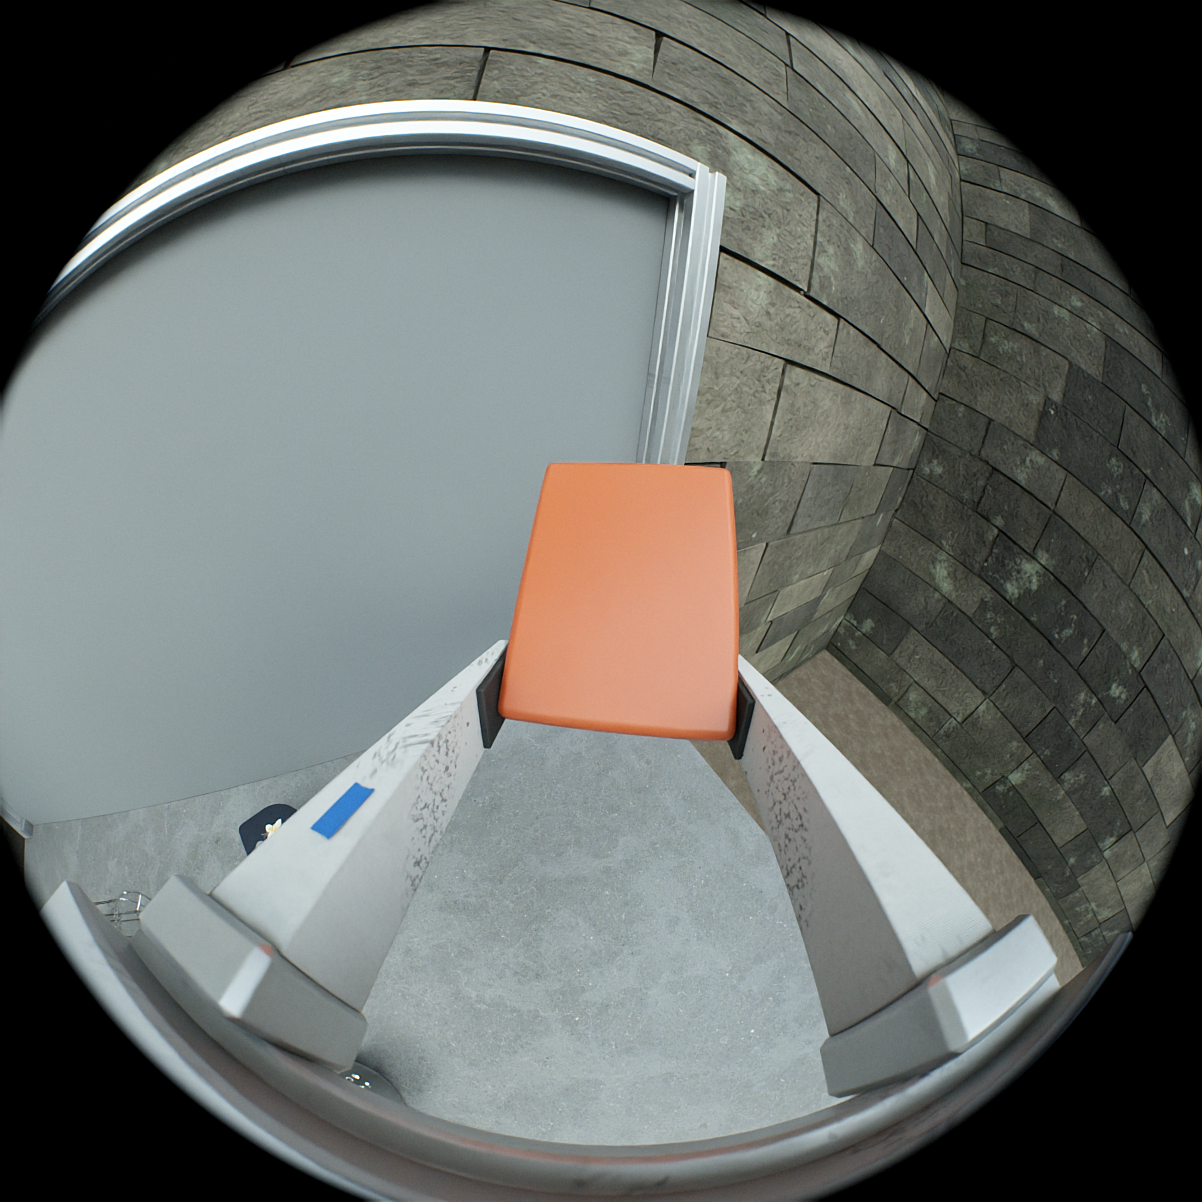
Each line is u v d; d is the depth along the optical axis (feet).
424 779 0.191
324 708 1.262
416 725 0.218
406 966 0.835
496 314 0.789
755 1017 0.736
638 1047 0.681
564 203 0.619
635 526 0.350
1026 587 2.686
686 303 0.877
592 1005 0.822
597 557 0.343
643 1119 0.404
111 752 0.604
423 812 0.185
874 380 2.220
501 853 1.271
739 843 1.349
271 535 0.814
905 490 4.142
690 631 0.308
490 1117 0.374
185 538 0.631
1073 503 1.721
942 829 3.320
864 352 1.947
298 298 0.490
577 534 0.355
